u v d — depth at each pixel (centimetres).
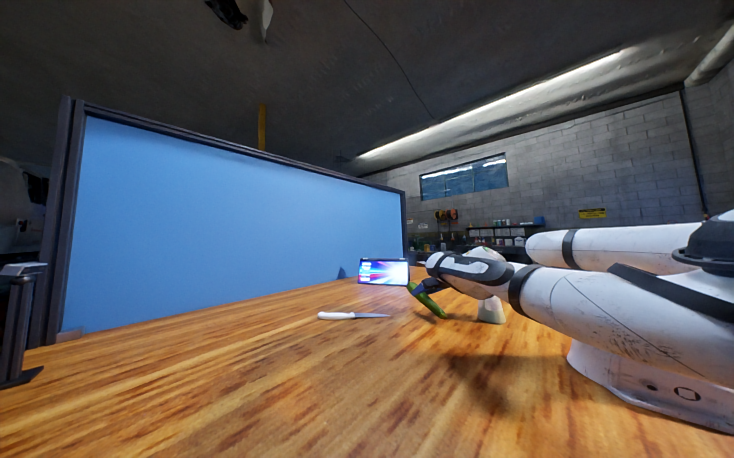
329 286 109.8
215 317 69.0
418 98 349.1
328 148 565.6
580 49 251.3
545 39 240.0
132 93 344.6
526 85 310.8
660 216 314.9
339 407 31.6
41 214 293.7
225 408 31.8
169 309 71.4
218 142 84.4
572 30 228.8
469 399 32.6
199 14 217.3
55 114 414.7
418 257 301.8
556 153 405.9
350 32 234.5
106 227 63.0
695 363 13.3
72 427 29.0
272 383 37.1
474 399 32.6
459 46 250.0
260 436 27.2
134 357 46.2
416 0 200.0
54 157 55.3
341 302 82.4
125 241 65.6
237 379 38.3
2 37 246.7
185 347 50.1
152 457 24.8
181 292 74.1
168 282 71.9
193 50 261.4
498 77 298.8
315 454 24.8
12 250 247.6
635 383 32.5
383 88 325.5
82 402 33.5
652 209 320.5
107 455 25.1
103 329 60.8
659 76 292.9
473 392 34.0
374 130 462.3
